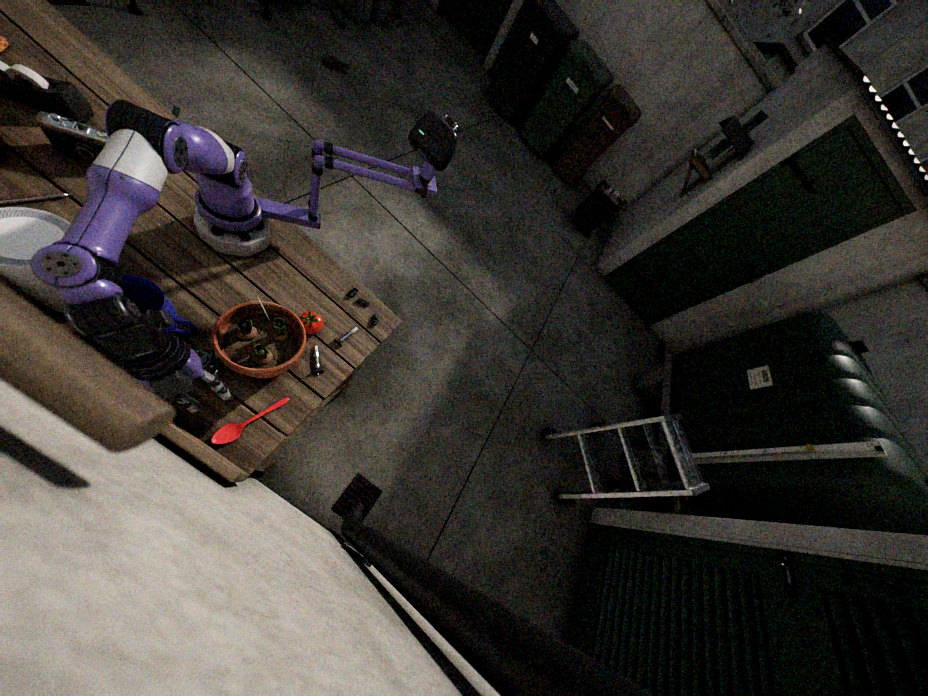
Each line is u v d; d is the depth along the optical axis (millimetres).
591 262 3579
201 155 443
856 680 935
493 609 345
